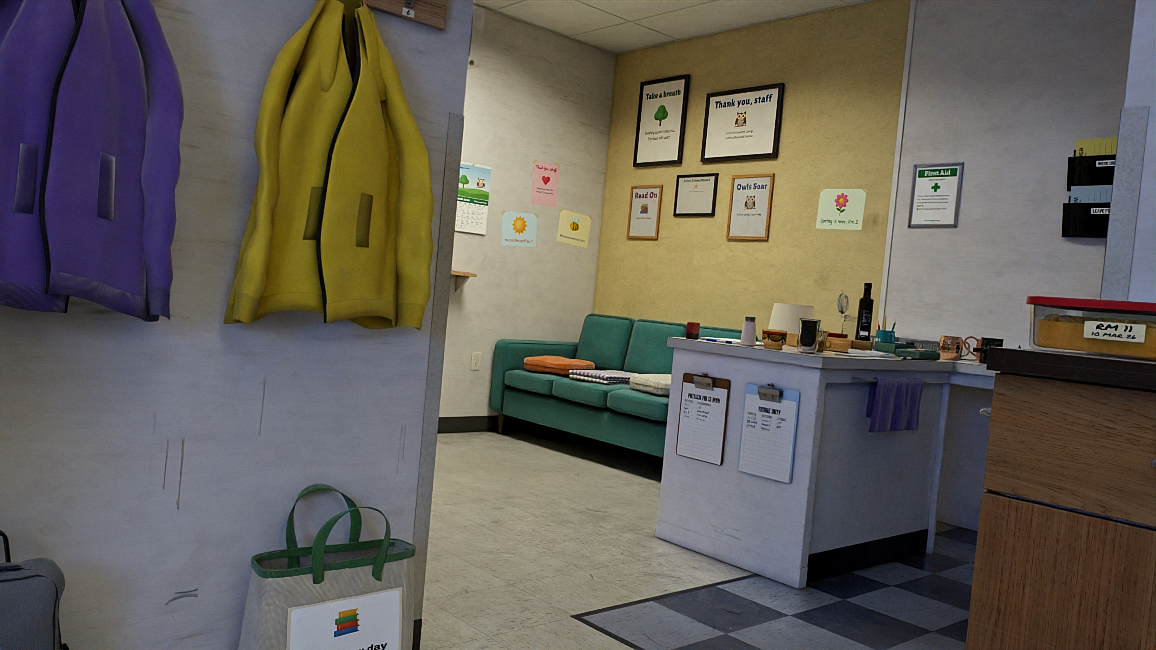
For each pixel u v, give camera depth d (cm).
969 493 411.8
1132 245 148.8
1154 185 147.0
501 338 566.1
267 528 188.0
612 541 335.9
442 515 351.0
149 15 153.8
